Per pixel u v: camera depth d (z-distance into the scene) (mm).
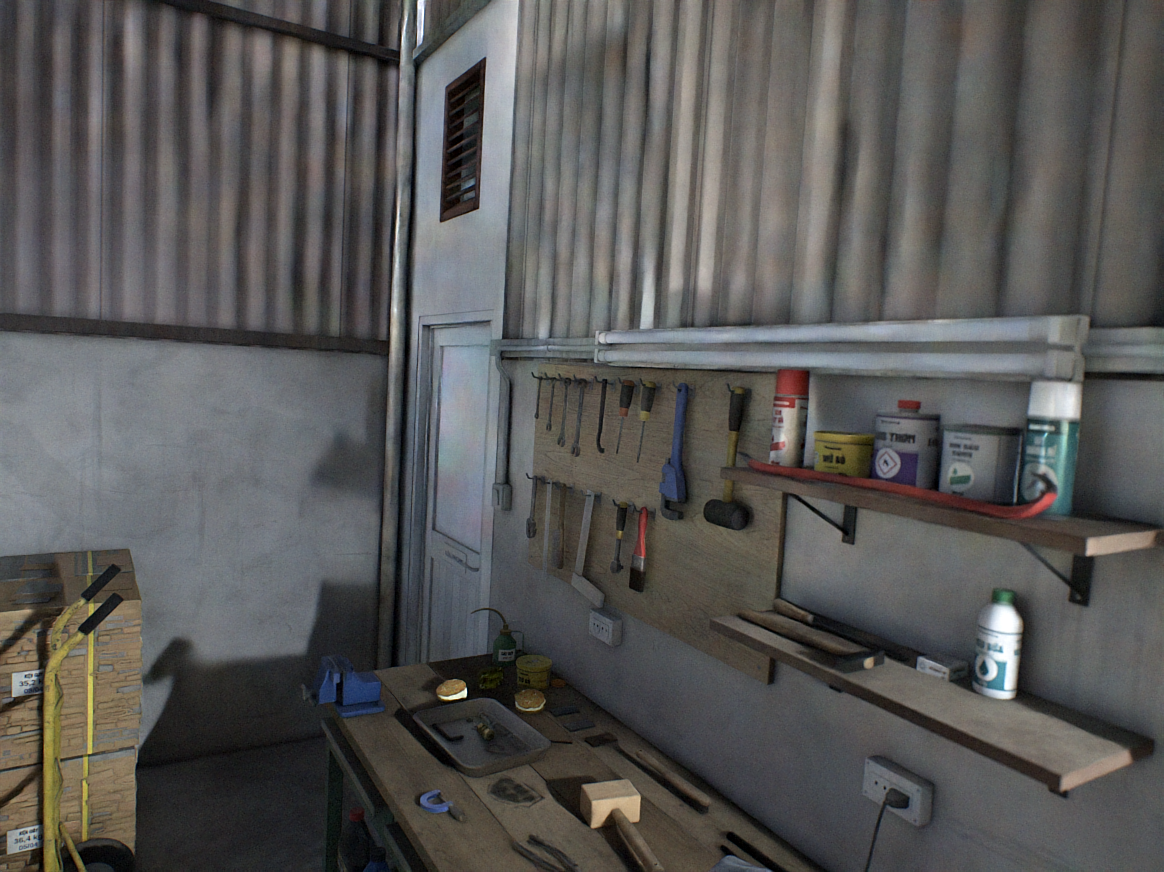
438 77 3550
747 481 1486
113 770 2629
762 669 1761
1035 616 1268
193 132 3375
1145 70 1156
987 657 1241
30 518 3199
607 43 2369
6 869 2498
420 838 1651
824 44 1655
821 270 1682
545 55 2741
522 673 2432
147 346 3352
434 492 3736
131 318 3314
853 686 1273
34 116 3085
